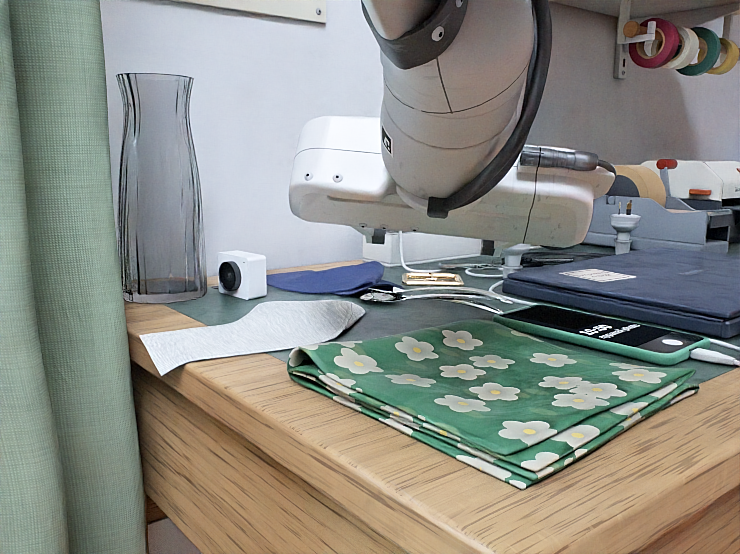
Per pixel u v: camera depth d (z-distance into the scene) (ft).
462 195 1.197
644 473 0.991
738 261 2.461
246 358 1.511
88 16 1.502
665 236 3.044
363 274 2.335
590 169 1.286
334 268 2.415
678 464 1.021
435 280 2.395
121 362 1.691
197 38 2.380
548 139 3.679
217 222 2.534
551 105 3.651
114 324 1.662
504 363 1.407
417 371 1.351
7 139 1.265
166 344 1.584
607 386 1.238
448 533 0.853
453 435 1.046
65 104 1.519
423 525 0.890
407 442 1.087
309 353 1.319
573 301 2.000
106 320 1.648
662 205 3.222
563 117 3.732
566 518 0.867
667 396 1.243
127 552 1.791
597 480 0.968
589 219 1.392
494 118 1.056
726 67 3.508
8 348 1.315
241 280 2.095
